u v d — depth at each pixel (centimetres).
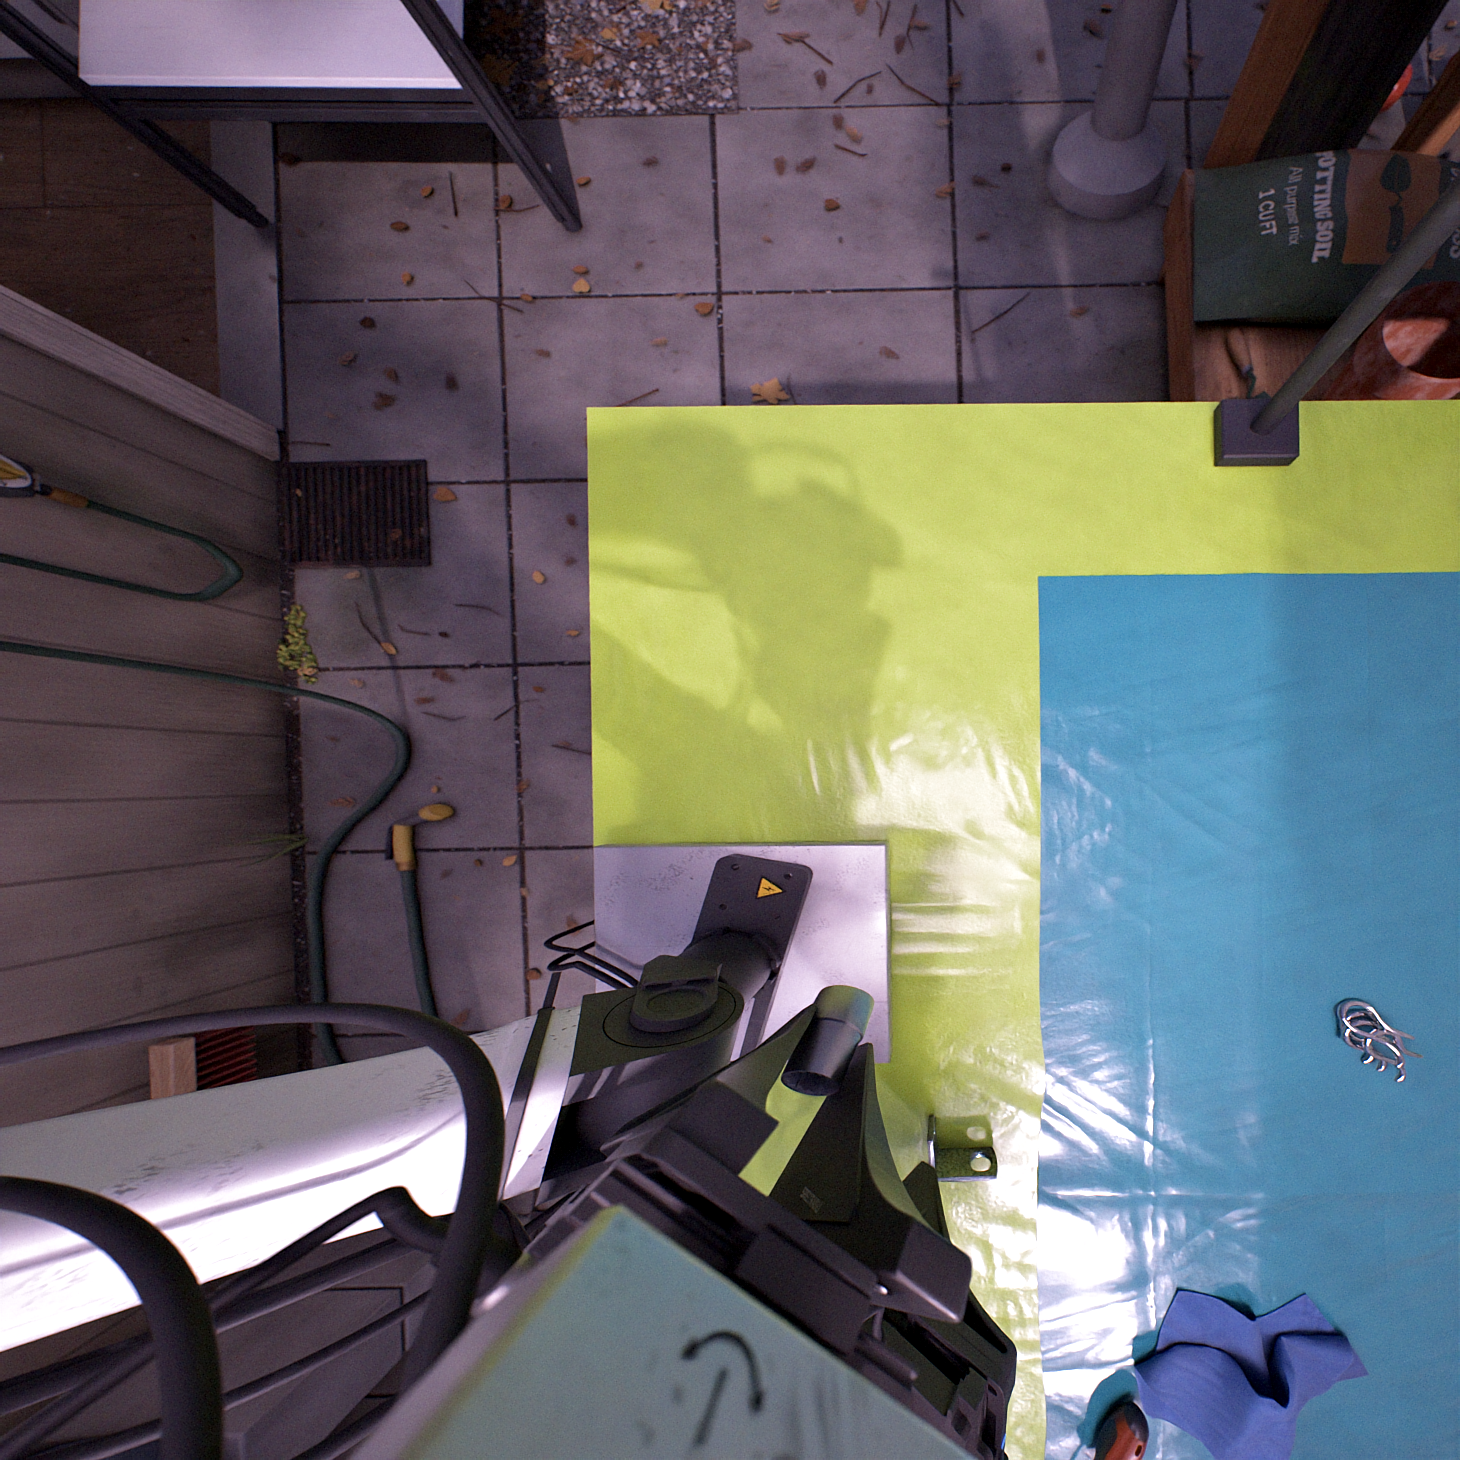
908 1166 33.1
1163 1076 33.0
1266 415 30.5
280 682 106.7
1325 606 33.1
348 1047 106.9
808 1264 8.2
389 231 106.9
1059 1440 33.1
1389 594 33.0
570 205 103.6
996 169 106.9
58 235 106.9
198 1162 11.8
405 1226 8.6
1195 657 33.0
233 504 100.7
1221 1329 32.2
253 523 103.5
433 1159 13.9
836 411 33.1
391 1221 8.6
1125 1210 32.8
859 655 33.1
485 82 85.1
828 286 106.9
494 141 107.2
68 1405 6.5
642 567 33.1
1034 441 33.1
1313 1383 32.0
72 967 80.4
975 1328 19.9
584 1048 17.1
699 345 107.0
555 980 20.6
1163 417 33.1
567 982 107.0
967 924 33.1
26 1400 10.3
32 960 77.0
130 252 106.9
